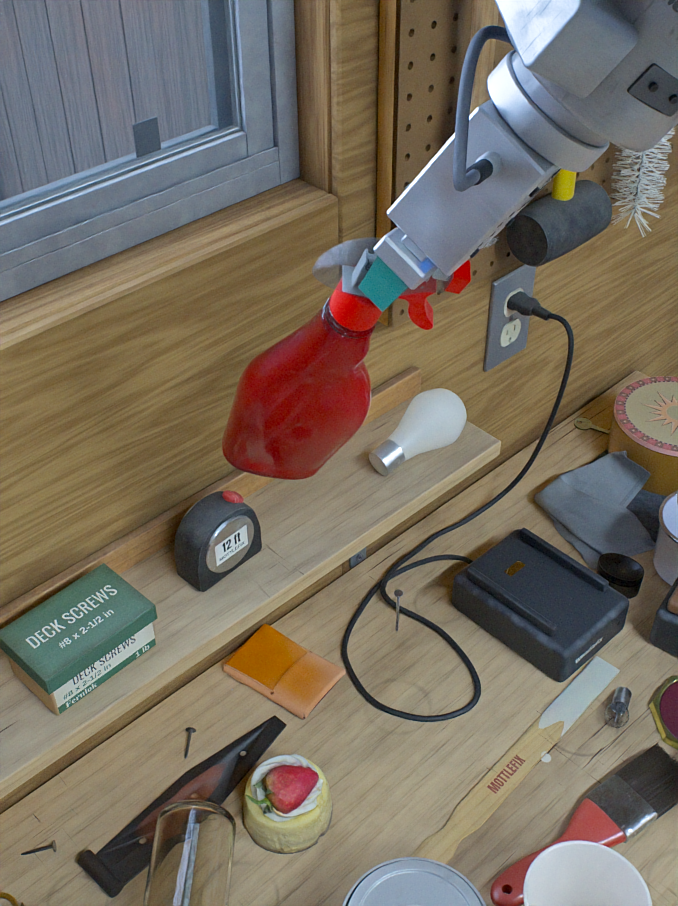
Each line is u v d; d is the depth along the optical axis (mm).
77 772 988
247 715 1035
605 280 1289
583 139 509
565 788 972
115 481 864
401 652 1093
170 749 1006
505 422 1282
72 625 801
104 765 993
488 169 498
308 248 894
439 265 550
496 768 984
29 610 848
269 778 910
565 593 1089
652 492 1267
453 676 1069
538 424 1346
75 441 814
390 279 571
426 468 1007
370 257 598
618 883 791
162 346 830
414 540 1216
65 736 782
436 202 535
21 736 782
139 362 821
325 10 804
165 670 828
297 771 915
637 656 1087
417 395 1015
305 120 879
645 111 478
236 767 987
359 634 1111
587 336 1325
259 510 964
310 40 831
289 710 1033
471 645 1099
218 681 1066
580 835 921
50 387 772
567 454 1329
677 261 1404
